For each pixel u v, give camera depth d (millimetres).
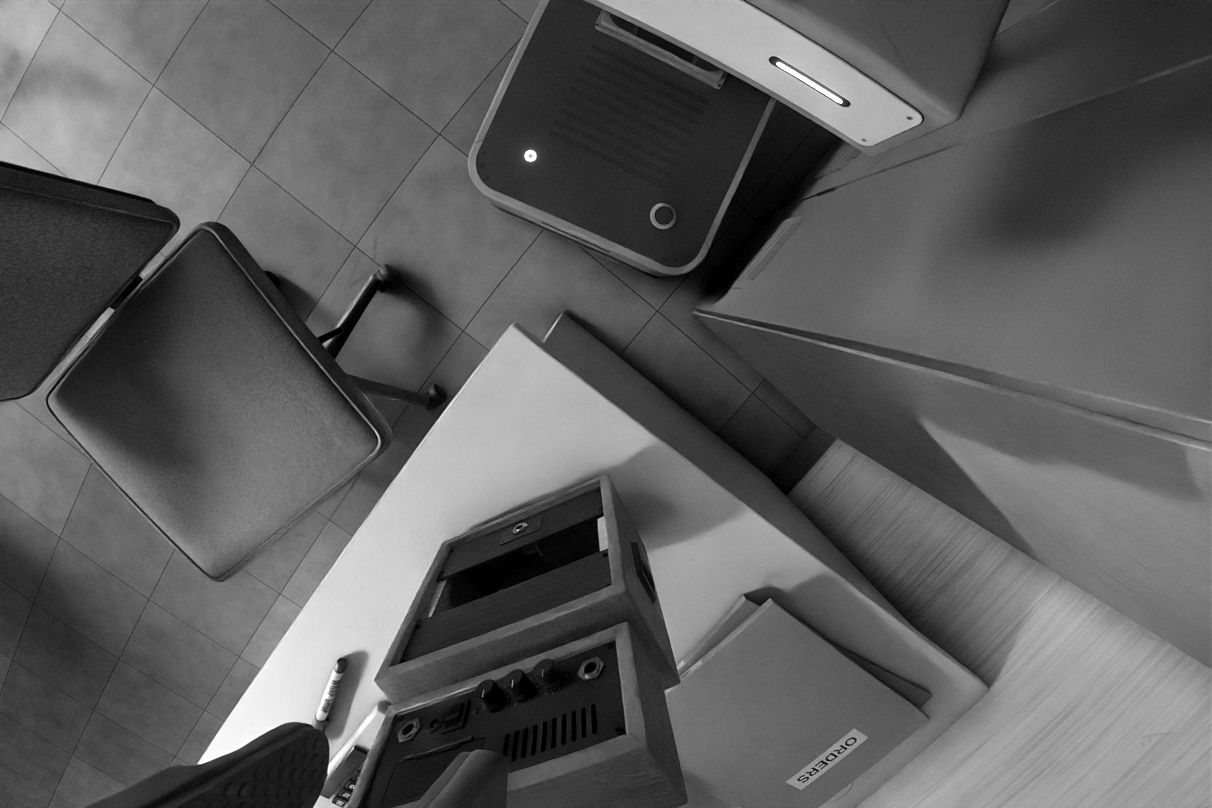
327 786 407
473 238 1009
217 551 637
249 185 923
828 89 223
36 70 796
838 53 195
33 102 810
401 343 1043
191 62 844
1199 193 198
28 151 833
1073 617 475
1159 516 221
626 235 798
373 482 1110
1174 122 235
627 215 790
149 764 1255
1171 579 269
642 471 376
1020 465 331
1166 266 194
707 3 198
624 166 770
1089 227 251
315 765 100
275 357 581
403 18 881
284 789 89
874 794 519
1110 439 204
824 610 431
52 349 500
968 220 371
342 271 991
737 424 1172
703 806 487
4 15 756
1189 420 153
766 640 412
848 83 211
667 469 378
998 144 401
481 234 1009
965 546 656
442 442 354
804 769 467
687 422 879
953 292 332
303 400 597
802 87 233
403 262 1003
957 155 459
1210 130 210
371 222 975
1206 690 339
